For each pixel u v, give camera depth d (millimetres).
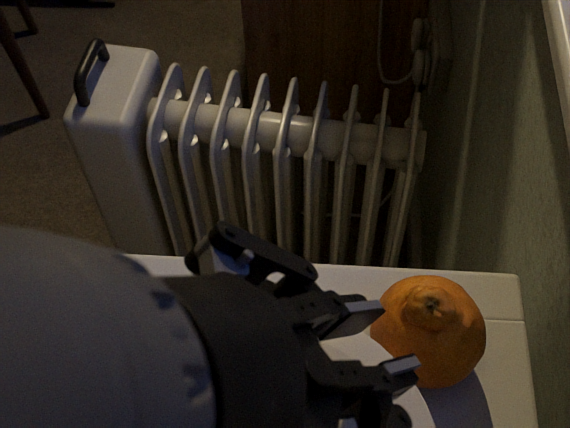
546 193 610
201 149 982
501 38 803
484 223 844
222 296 231
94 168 949
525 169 679
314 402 270
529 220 658
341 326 344
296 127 915
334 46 1393
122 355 161
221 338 213
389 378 316
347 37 1372
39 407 137
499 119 794
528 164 670
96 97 898
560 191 574
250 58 1433
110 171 949
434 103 1302
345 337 400
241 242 309
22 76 1579
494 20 843
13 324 141
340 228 988
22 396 134
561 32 488
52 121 1690
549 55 621
